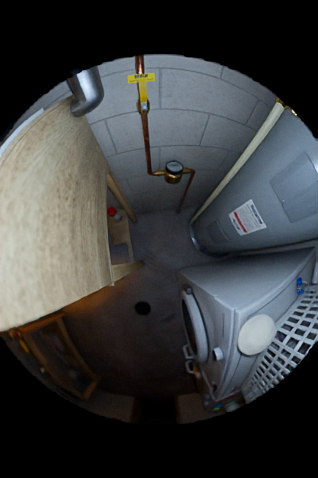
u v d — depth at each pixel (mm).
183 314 792
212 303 317
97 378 685
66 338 787
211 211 729
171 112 243
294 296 163
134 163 512
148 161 458
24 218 75
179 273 945
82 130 182
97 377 723
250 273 382
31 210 88
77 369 620
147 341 1000
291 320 141
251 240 469
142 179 664
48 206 125
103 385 715
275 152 148
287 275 193
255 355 136
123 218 949
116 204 905
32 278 79
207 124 292
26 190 71
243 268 498
